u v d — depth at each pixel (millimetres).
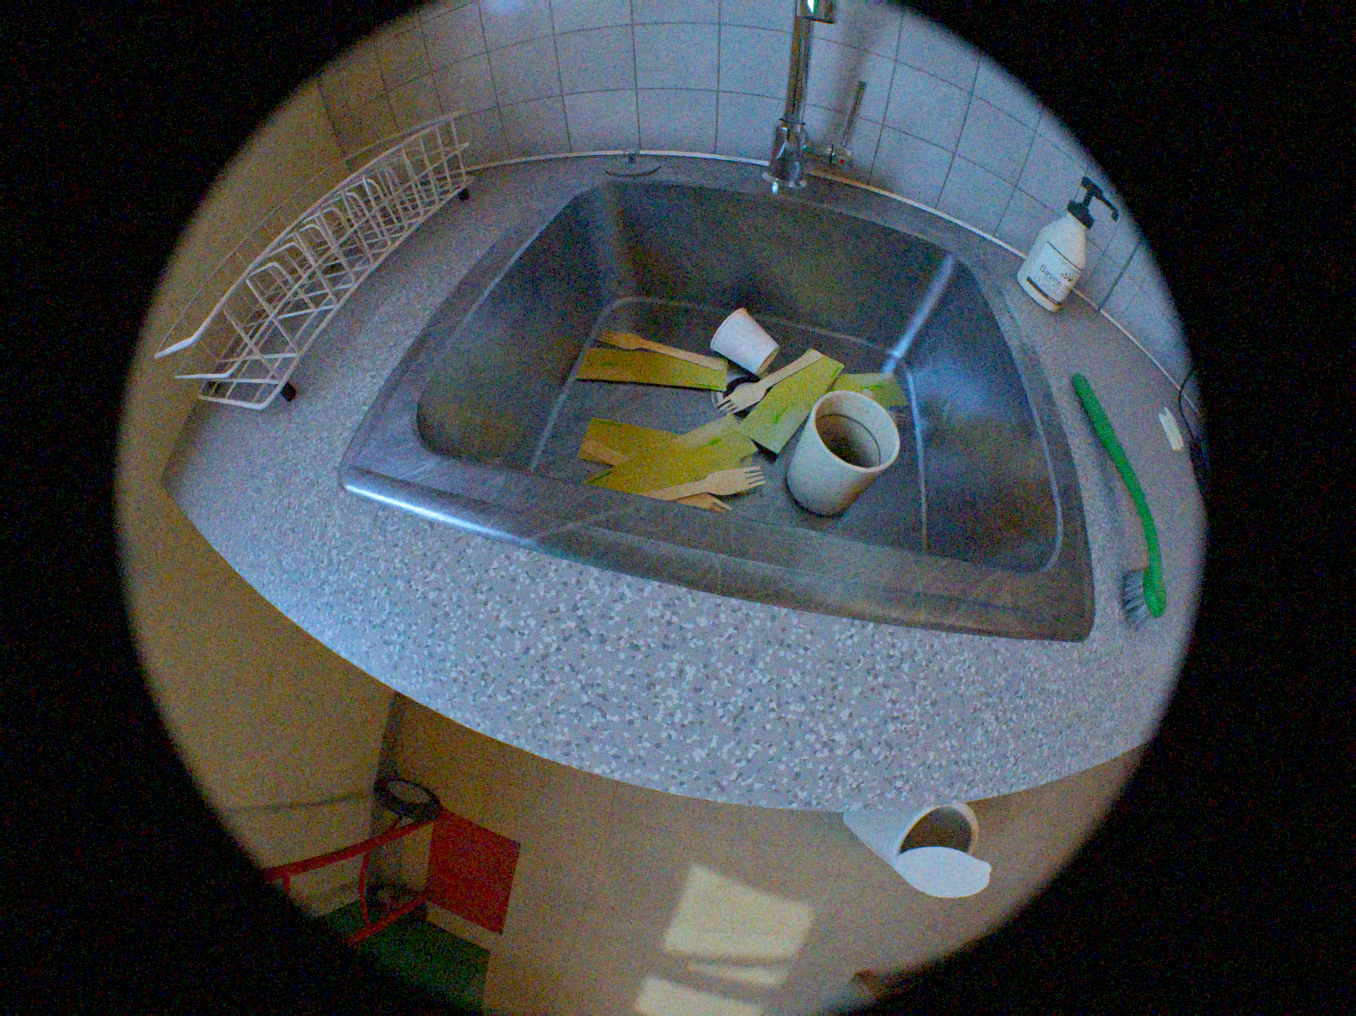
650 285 485
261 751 396
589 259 423
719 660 162
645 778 141
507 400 338
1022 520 219
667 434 408
